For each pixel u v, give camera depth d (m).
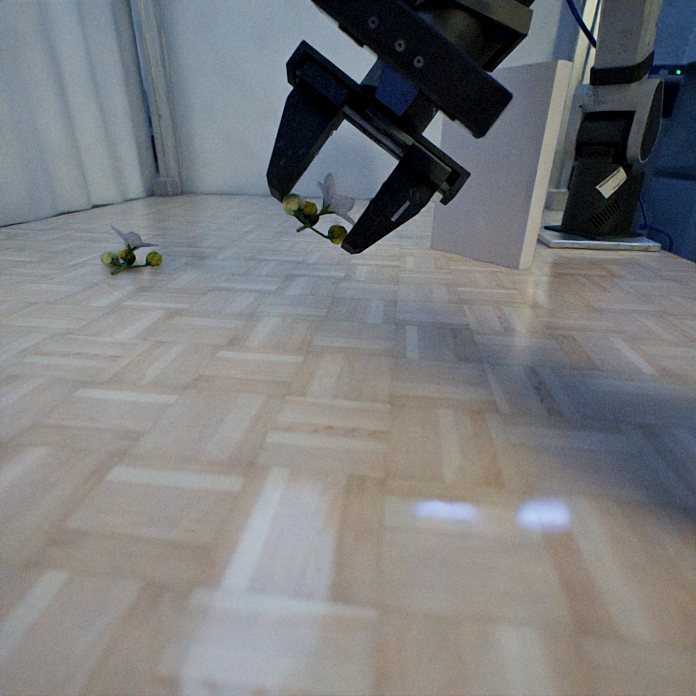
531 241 0.460
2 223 0.635
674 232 2.408
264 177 1.039
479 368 0.261
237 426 0.204
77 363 0.257
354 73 0.925
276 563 0.138
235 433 0.199
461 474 0.177
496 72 0.435
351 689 0.107
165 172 1.002
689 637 0.121
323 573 0.135
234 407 0.218
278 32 0.912
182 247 0.534
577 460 0.187
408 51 0.241
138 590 0.129
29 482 0.169
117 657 0.113
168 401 0.222
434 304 0.364
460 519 0.156
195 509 0.158
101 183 0.841
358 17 0.239
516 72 0.419
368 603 0.127
